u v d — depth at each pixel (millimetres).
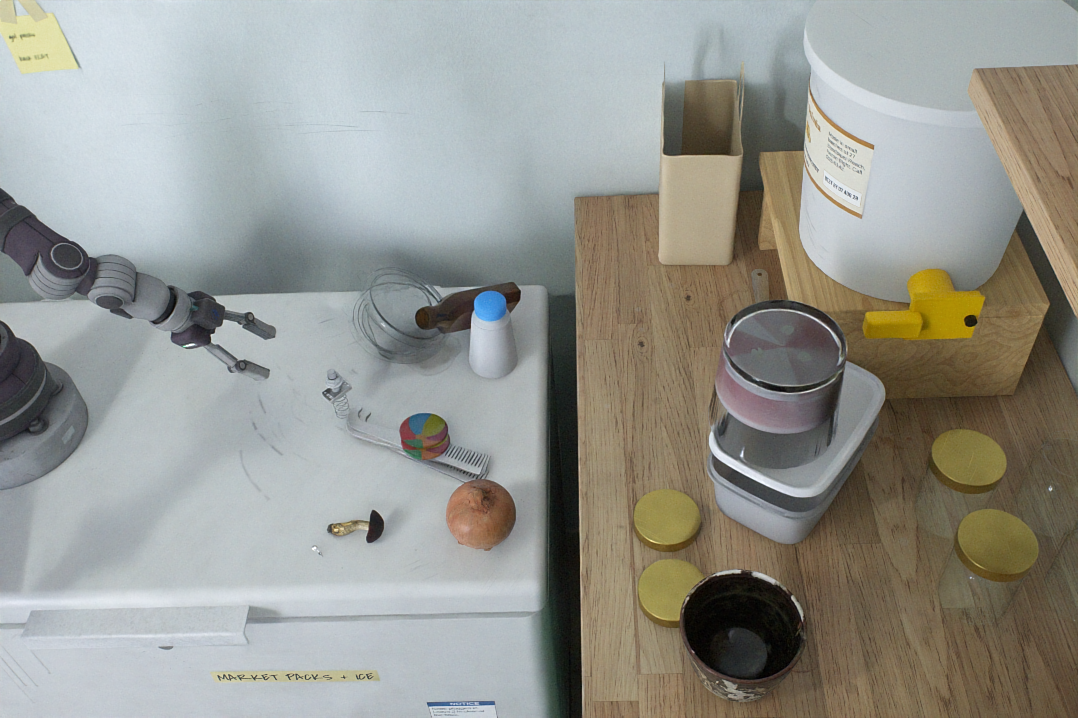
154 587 1134
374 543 1159
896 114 918
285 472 1233
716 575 944
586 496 1116
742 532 1076
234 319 1134
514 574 1123
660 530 1065
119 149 1425
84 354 1384
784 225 1184
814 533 1071
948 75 932
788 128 1400
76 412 1268
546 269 1582
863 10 1017
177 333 1071
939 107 899
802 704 947
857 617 1004
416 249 1553
